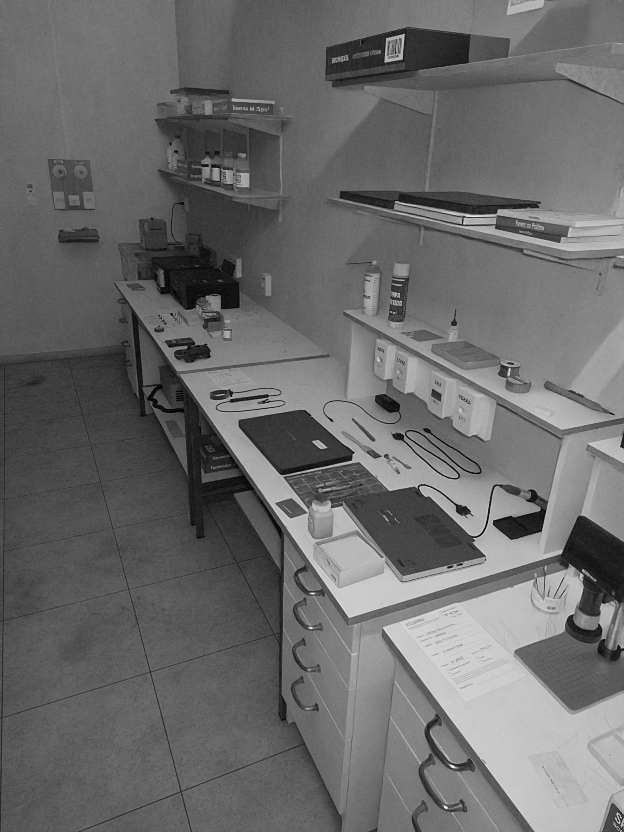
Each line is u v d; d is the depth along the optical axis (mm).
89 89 4303
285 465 1786
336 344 2733
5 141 4218
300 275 2990
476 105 1717
